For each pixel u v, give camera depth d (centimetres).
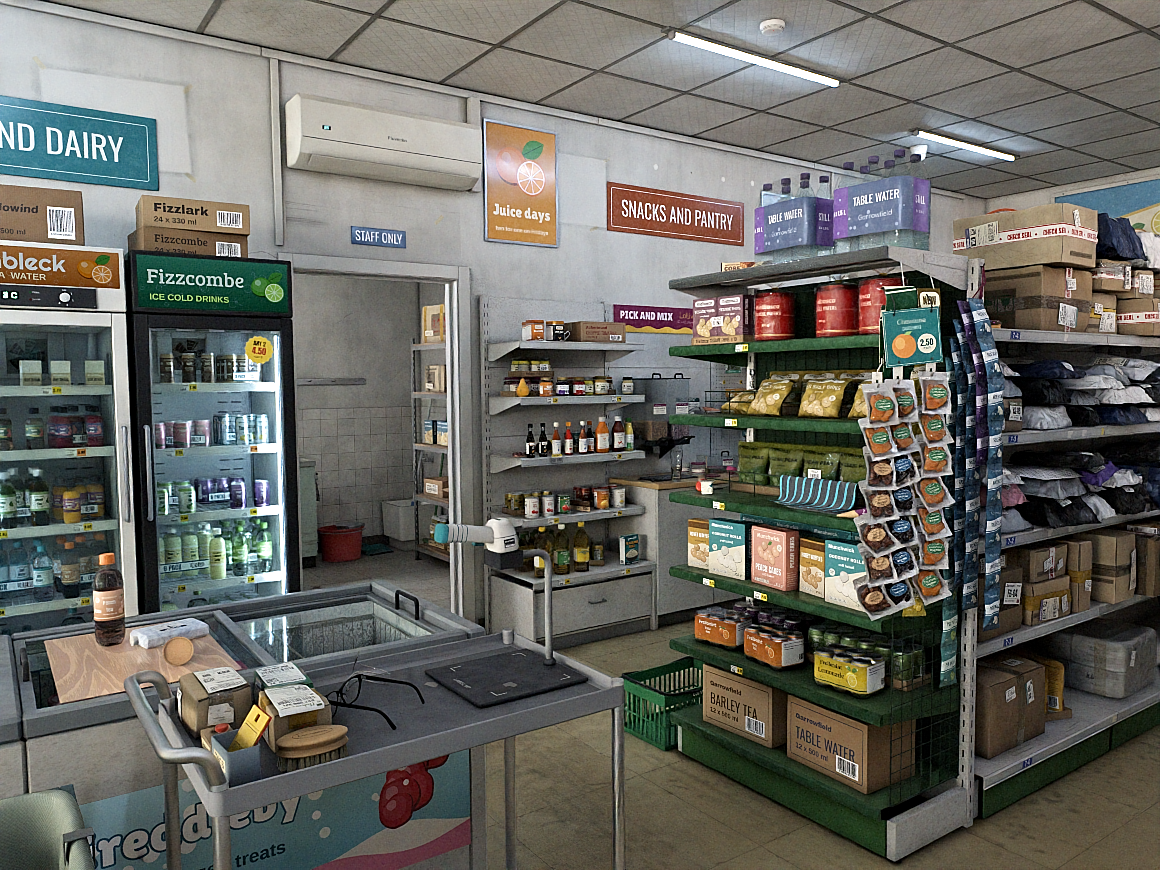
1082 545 320.9
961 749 277.8
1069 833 273.7
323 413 739.6
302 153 406.6
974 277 267.3
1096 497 325.5
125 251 382.3
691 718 326.7
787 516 279.1
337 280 742.0
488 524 171.9
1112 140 586.6
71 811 139.2
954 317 275.3
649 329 548.7
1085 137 578.5
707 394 580.9
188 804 171.7
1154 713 353.2
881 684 270.4
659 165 554.9
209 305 337.8
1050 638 359.1
